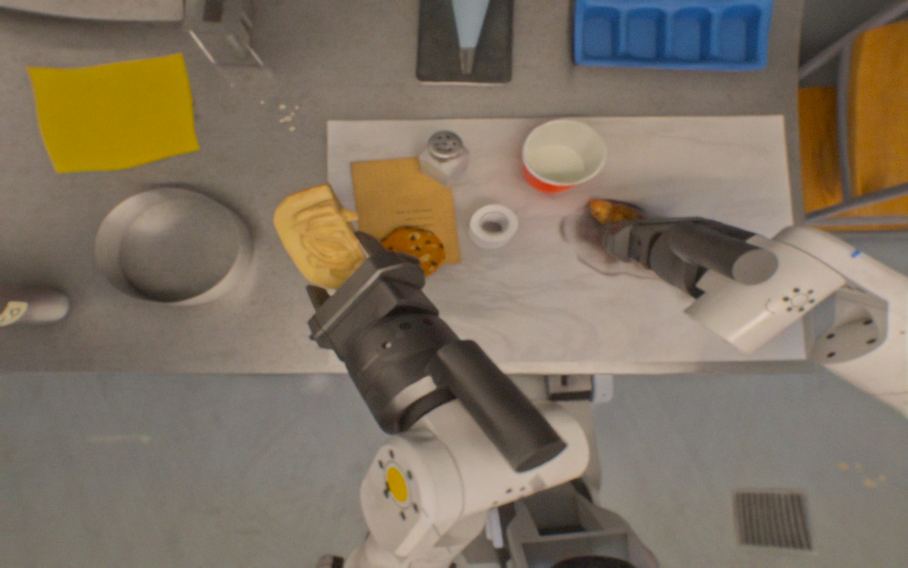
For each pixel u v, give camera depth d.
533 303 0.675
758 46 0.709
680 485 1.538
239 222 0.680
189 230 0.706
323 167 0.716
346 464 1.546
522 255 0.682
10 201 0.711
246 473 1.543
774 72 0.730
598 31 0.734
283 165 0.716
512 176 0.694
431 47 0.733
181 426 1.558
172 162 0.717
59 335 0.691
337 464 1.546
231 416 1.561
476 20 0.699
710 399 1.565
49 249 0.704
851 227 1.556
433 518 0.279
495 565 1.515
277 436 1.554
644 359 0.668
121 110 0.724
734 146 0.698
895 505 1.535
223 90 0.728
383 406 0.338
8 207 0.710
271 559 1.516
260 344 0.690
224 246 0.704
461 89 0.728
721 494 1.536
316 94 0.727
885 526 1.530
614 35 0.729
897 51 1.178
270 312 0.694
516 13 0.740
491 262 0.681
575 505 0.832
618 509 1.531
